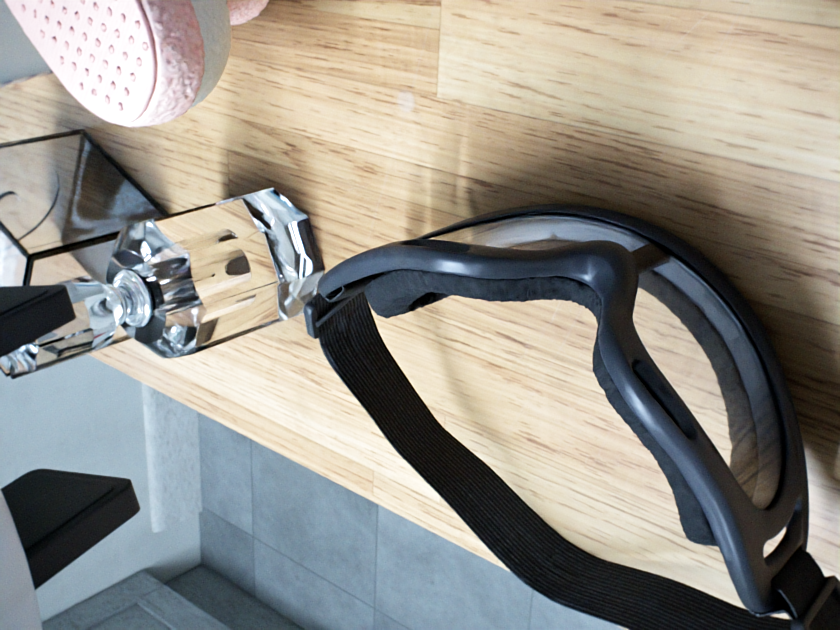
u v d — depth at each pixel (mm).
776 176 310
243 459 2120
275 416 497
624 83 334
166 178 501
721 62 311
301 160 438
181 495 2209
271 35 430
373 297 333
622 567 379
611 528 386
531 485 405
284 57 428
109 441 2039
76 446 1982
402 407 401
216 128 468
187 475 2206
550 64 349
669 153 330
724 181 321
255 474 2108
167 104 340
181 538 2266
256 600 2222
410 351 428
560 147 355
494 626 1782
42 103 553
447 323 411
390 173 408
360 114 410
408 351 429
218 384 520
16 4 367
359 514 1932
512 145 368
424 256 291
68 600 2072
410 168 401
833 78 292
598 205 352
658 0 319
